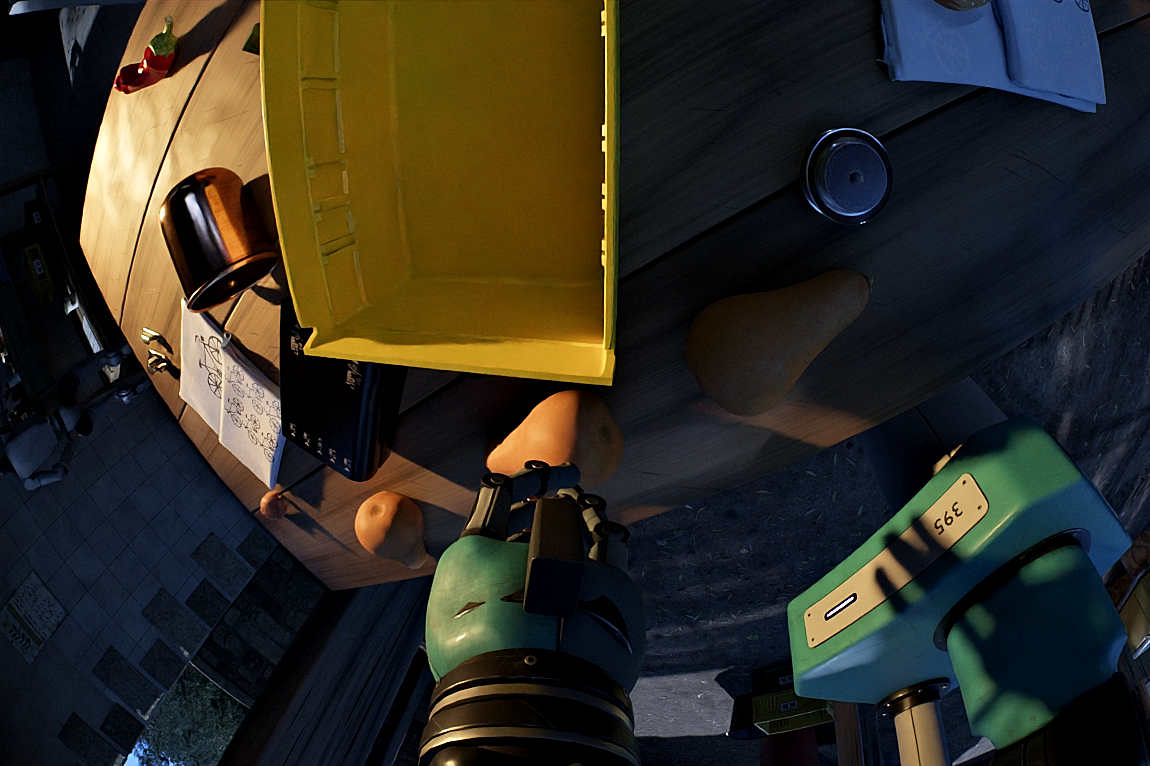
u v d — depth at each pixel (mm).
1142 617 752
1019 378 945
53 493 1082
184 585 1616
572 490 233
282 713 441
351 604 662
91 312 1293
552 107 221
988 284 209
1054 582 149
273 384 373
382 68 215
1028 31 115
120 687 937
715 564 1523
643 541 1523
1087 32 90
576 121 223
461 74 219
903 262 221
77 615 931
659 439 315
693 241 248
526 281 273
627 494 346
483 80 219
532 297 253
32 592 727
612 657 112
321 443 321
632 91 212
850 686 280
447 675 95
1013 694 132
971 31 135
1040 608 146
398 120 238
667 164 228
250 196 284
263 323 343
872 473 1208
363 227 236
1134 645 753
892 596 235
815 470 1243
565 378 184
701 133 216
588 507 217
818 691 288
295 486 458
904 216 209
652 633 1842
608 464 265
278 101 155
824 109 194
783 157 212
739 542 1446
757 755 2859
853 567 290
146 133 269
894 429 388
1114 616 99
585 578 128
